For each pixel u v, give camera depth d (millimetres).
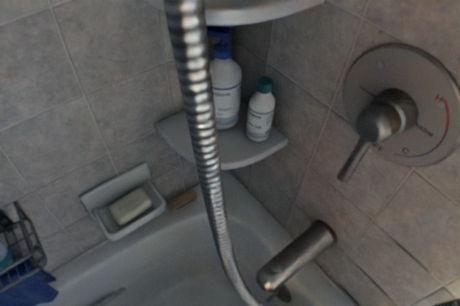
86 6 439
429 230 467
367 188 538
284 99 605
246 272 1010
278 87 603
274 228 876
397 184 480
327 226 683
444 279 481
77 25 448
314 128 575
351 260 679
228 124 650
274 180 787
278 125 661
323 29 458
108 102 569
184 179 892
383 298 645
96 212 708
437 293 507
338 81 481
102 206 727
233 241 970
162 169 797
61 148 570
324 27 454
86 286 822
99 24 468
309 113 566
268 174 798
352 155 436
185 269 1084
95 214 703
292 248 659
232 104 611
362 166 523
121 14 479
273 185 804
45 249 717
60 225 700
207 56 116
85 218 736
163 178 826
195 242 989
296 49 520
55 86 488
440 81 347
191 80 119
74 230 739
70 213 694
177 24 102
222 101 597
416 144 414
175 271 1062
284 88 590
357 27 412
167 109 671
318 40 474
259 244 871
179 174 860
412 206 475
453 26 313
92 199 691
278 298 885
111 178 703
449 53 330
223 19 381
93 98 545
